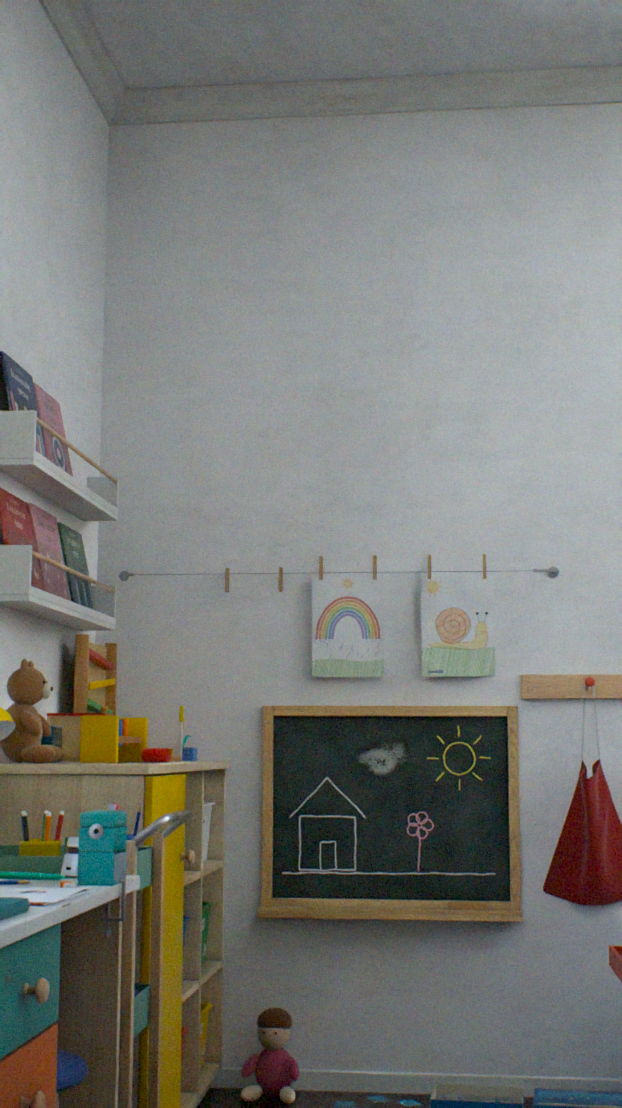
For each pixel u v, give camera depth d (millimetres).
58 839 2676
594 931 3834
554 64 4110
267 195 4247
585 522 3999
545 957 3838
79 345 3967
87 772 2952
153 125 4320
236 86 4234
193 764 3432
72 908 2095
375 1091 3825
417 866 3899
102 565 4134
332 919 3914
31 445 3191
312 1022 3880
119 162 4315
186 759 3683
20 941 1881
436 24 3885
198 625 4077
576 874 3841
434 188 4193
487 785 3910
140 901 2907
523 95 4181
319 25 3893
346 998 3879
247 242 4232
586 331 4079
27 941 1911
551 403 4060
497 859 3878
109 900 2317
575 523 4002
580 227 4127
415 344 4129
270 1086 3733
